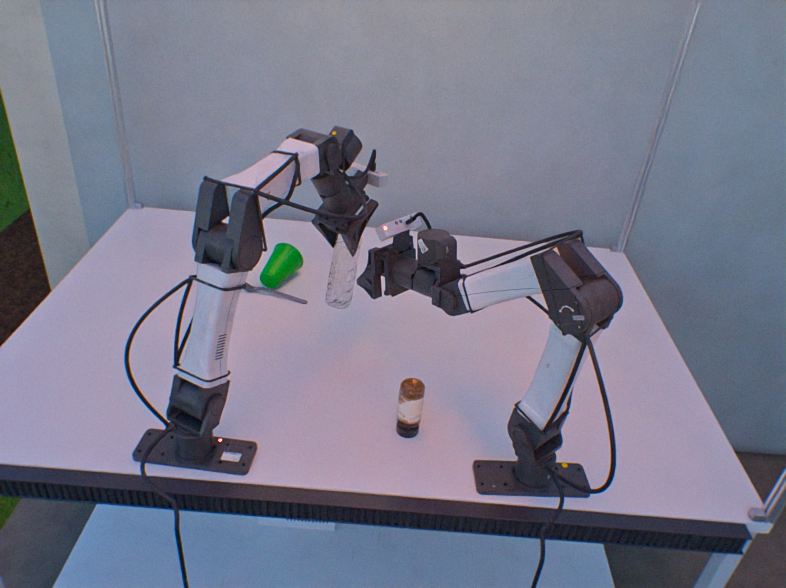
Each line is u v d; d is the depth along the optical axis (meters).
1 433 1.101
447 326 1.488
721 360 2.271
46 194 1.952
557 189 1.925
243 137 1.848
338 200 1.205
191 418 1.062
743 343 2.229
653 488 1.123
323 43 1.706
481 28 1.681
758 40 1.690
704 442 1.233
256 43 1.707
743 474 1.171
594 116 1.804
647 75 1.741
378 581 1.666
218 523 1.772
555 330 0.922
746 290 2.111
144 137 1.851
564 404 1.010
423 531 1.808
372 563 1.709
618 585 1.975
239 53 1.722
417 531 1.806
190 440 1.041
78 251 2.059
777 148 1.848
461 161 1.880
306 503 1.037
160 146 1.865
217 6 1.659
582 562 1.767
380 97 1.781
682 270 2.073
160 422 1.155
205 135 1.846
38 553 1.898
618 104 1.785
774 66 1.725
